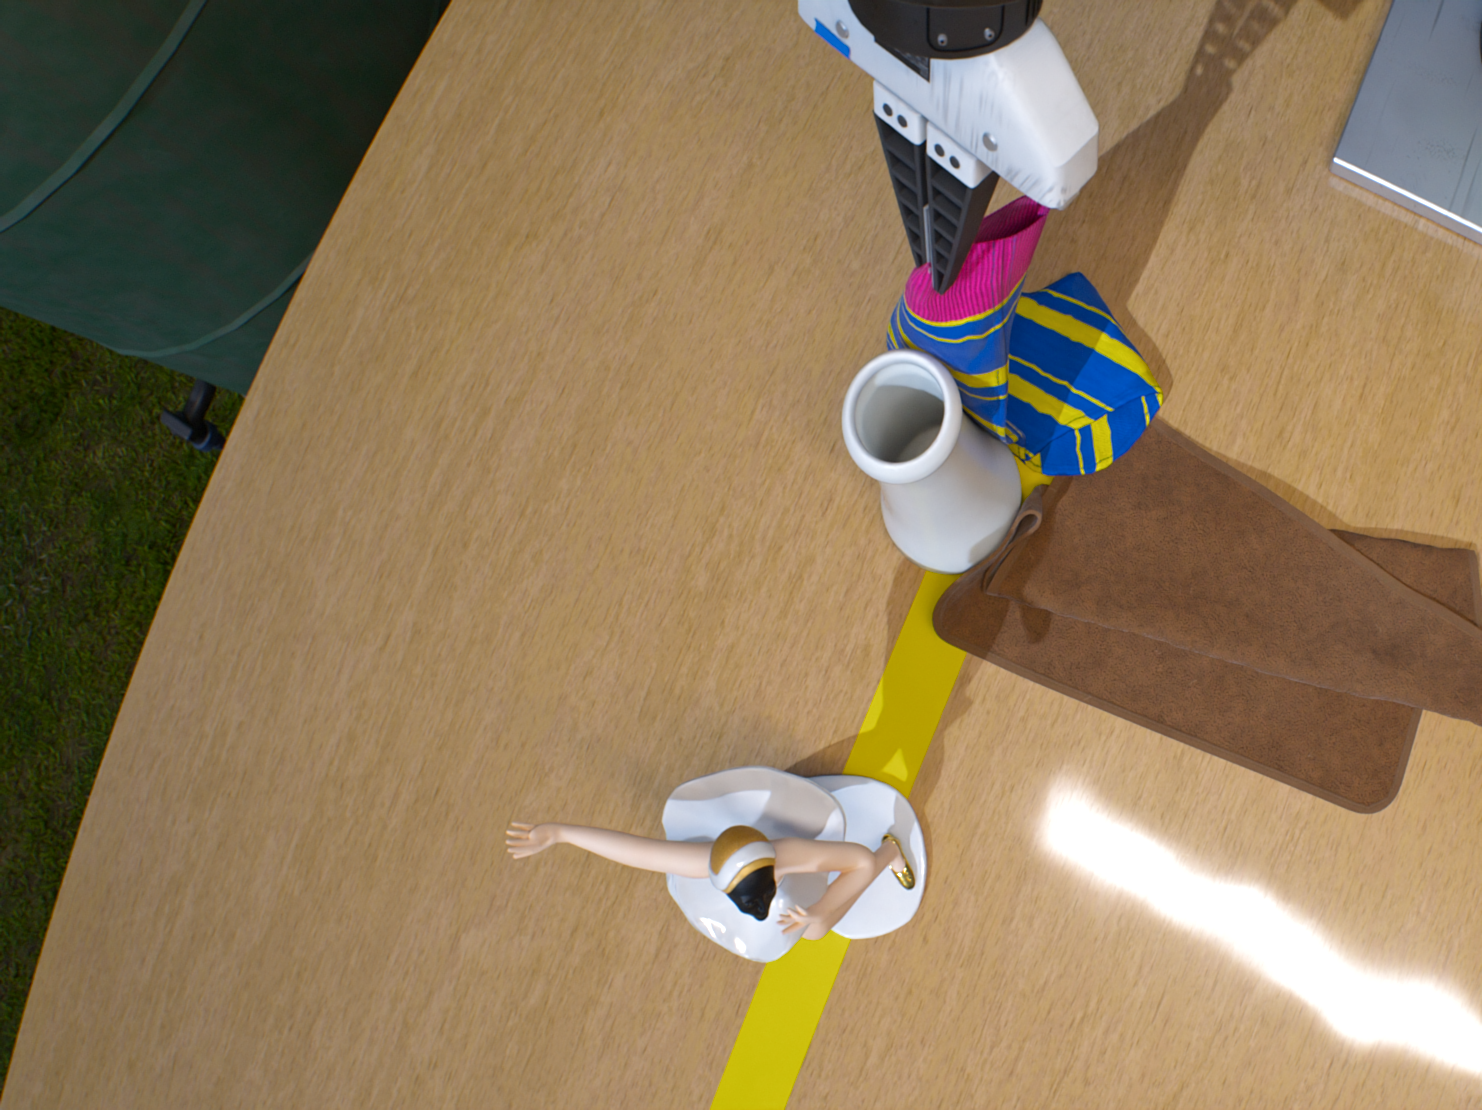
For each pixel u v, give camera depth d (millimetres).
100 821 589
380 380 643
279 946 577
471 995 573
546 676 607
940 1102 564
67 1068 558
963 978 577
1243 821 591
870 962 578
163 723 602
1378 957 577
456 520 625
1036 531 610
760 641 611
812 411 635
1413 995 573
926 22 299
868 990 575
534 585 617
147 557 1400
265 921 579
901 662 608
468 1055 567
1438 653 597
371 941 578
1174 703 601
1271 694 601
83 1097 555
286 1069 563
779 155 666
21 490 1423
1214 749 596
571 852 589
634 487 628
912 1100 565
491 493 628
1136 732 600
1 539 1401
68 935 575
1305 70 674
